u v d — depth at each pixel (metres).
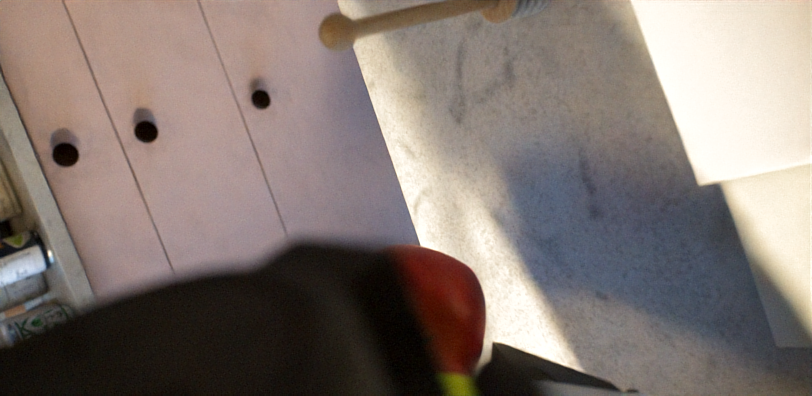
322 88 1.507
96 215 1.183
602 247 0.297
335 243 0.072
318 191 1.473
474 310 0.246
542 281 0.331
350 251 0.068
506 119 0.312
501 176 0.326
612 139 0.275
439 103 0.340
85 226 1.171
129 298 0.074
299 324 0.052
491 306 0.365
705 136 0.229
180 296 0.069
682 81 0.228
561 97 0.286
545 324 0.340
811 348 0.245
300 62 1.477
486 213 0.343
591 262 0.304
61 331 0.072
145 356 0.058
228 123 1.356
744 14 0.207
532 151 0.307
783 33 0.201
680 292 0.276
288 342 0.050
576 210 0.300
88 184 1.180
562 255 0.315
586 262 0.306
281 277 0.064
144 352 0.058
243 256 1.348
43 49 1.156
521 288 0.343
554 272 0.323
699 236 0.262
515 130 0.310
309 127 1.475
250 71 1.398
